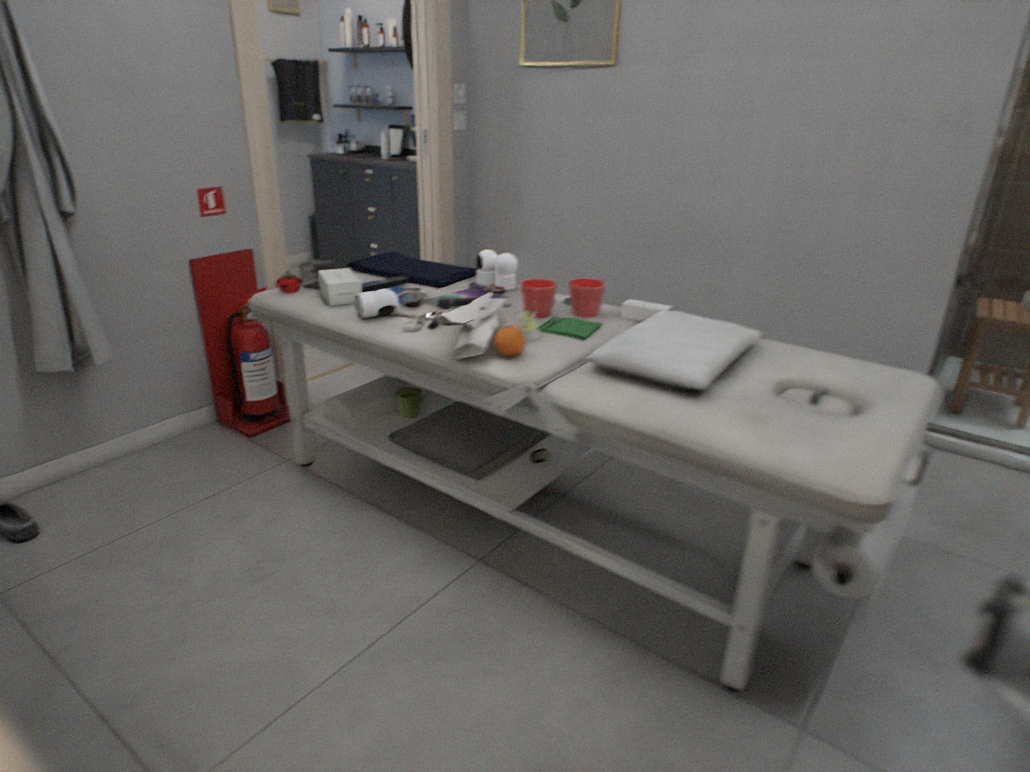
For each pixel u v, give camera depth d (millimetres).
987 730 1438
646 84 2816
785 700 1501
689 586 1842
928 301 2429
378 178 4239
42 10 1925
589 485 2306
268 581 1832
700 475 1350
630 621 1717
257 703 1469
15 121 1816
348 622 1696
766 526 1337
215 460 2417
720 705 1485
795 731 1428
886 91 2314
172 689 1500
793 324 2747
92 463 2347
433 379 1755
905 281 2454
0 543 1962
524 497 1853
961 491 2312
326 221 4682
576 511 2162
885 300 2514
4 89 1793
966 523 2138
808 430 1340
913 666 1597
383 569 1885
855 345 2626
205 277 2485
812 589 1840
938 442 2583
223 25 2336
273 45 4493
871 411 1429
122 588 1796
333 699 1482
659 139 2854
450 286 2272
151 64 2186
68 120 2043
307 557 1928
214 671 1548
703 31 2616
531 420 1646
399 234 4278
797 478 1218
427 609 1744
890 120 2333
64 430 2256
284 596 1779
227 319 2599
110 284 2255
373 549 1966
